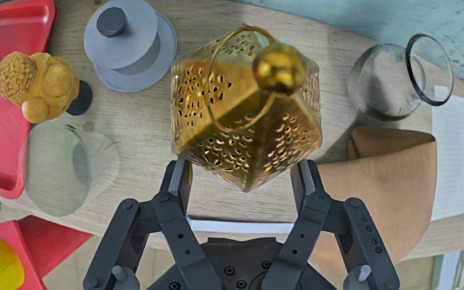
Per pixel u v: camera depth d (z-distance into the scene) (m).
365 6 0.214
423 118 0.283
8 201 0.236
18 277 0.277
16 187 0.218
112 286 0.096
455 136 0.290
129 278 0.102
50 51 0.242
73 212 0.245
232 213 0.261
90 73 0.248
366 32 0.267
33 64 0.147
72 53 0.245
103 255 0.104
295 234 0.109
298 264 0.097
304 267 0.101
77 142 0.247
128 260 0.114
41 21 0.238
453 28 0.186
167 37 0.254
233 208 0.261
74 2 0.245
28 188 0.240
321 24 0.270
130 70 0.230
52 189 0.243
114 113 0.251
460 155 0.291
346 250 0.125
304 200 0.143
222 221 0.260
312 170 0.158
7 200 0.236
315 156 0.269
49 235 0.396
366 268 0.096
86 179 0.247
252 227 0.258
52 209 0.243
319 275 0.098
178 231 0.112
